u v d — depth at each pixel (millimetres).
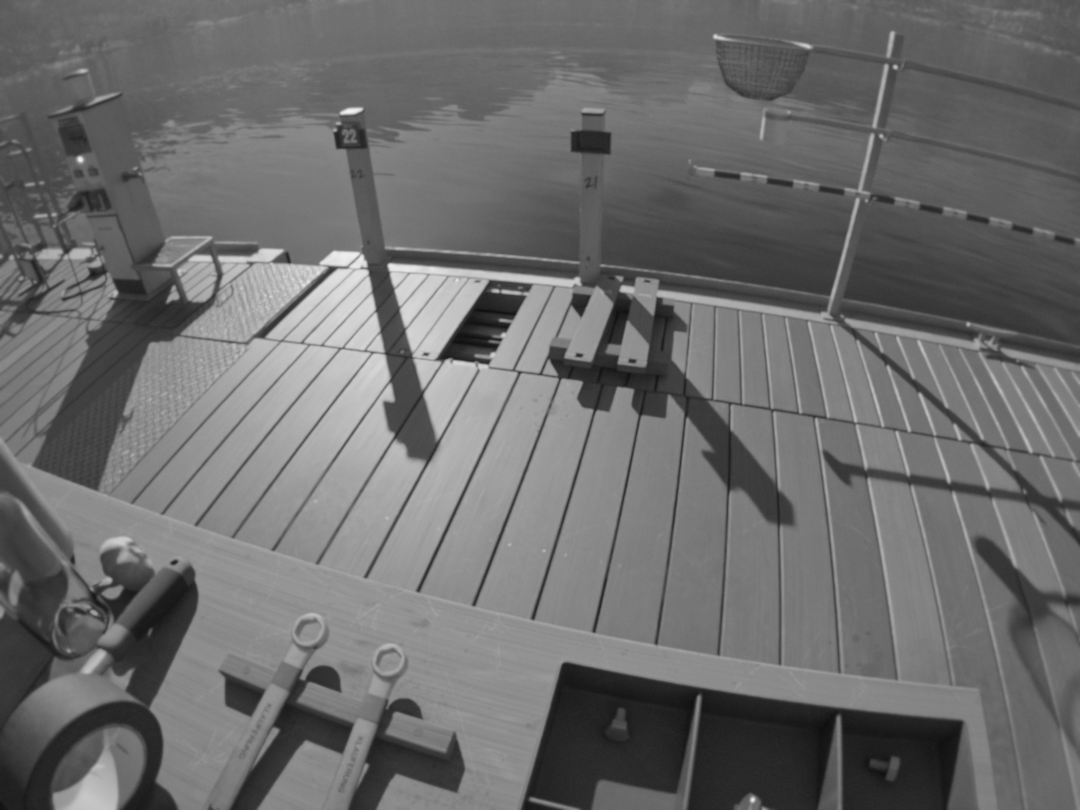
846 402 1892
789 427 1807
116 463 1770
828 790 320
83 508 561
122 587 485
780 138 1851
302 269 2800
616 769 364
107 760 341
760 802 324
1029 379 1969
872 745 356
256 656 438
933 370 2021
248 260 2929
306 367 2151
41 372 2253
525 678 425
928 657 1170
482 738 389
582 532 1531
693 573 1414
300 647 421
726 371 2043
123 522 547
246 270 2891
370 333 2311
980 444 1706
